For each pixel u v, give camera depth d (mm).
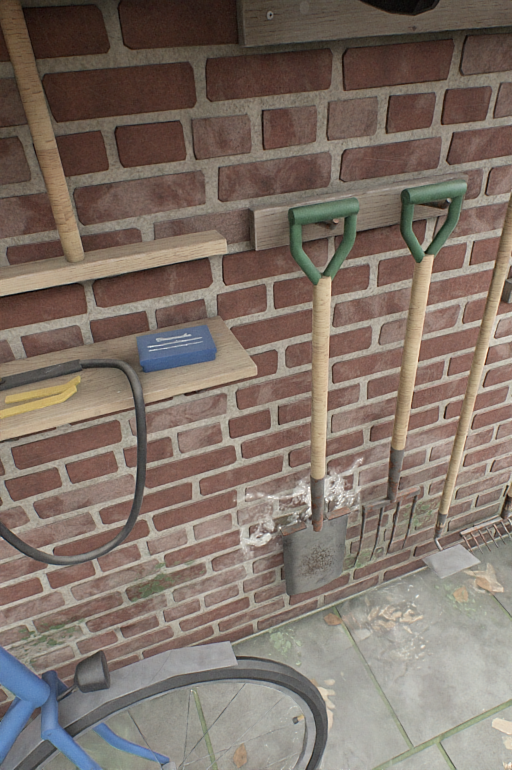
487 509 1721
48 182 689
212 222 871
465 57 875
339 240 979
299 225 841
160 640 1452
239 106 794
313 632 1614
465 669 1494
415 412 1328
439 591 1703
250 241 918
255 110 805
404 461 1417
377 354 1169
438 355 1242
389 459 1277
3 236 770
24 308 836
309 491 1337
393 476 1292
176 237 819
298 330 1055
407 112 891
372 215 938
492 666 1496
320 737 1097
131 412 1019
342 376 1166
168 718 1434
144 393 767
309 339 1081
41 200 763
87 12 667
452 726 1375
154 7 689
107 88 719
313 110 833
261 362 1062
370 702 1437
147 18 692
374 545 1459
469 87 911
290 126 833
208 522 1266
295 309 1029
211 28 724
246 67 767
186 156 805
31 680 766
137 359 851
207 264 908
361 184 936
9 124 699
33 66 621
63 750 787
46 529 1094
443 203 979
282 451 1230
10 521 1052
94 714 832
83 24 672
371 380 1207
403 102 879
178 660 871
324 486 1222
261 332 1025
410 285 1101
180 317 945
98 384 795
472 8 806
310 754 1125
